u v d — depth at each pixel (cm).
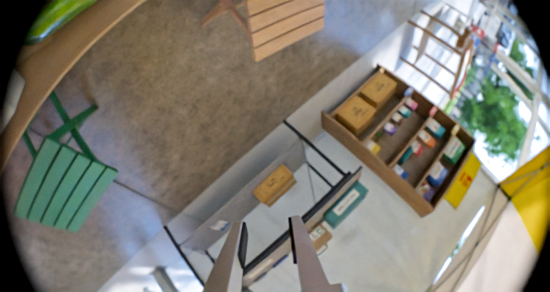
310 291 8.3
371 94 231.9
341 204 176.2
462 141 205.5
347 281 202.0
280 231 234.9
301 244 12.0
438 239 199.4
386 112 249.7
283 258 191.8
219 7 71.5
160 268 215.8
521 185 163.9
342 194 178.5
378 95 229.9
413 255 199.7
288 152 190.6
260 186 193.2
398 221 217.6
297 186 249.3
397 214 220.8
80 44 16.9
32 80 14.4
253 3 57.4
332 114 226.9
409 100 227.1
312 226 184.0
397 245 208.5
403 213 218.3
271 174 195.1
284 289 210.7
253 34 65.5
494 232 181.5
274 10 63.6
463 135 199.4
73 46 16.4
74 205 55.5
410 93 222.4
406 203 221.4
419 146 208.5
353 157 252.2
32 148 55.9
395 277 193.2
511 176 174.4
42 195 44.1
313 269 10.0
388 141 236.1
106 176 60.2
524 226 143.5
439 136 207.6
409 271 193.7
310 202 240.7
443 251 191.2
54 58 15.3
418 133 203.2
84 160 51.2
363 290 194.6
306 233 12.9
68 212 54.7
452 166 210.8
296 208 241.9
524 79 308.2
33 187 40.5
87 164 52.6
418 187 184.1
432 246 198.9
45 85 16.0
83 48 17.4
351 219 227.7
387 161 227.9
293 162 210.4
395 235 211.0
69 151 46.0
